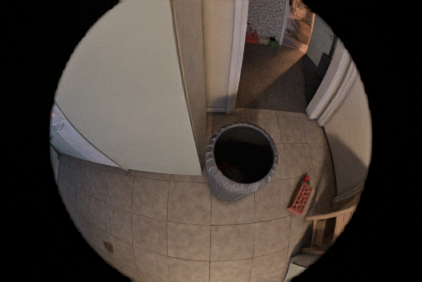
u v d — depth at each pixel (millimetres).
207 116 1212
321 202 785
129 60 196
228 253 677
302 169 956
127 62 199
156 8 115
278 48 2069
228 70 852
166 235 744
